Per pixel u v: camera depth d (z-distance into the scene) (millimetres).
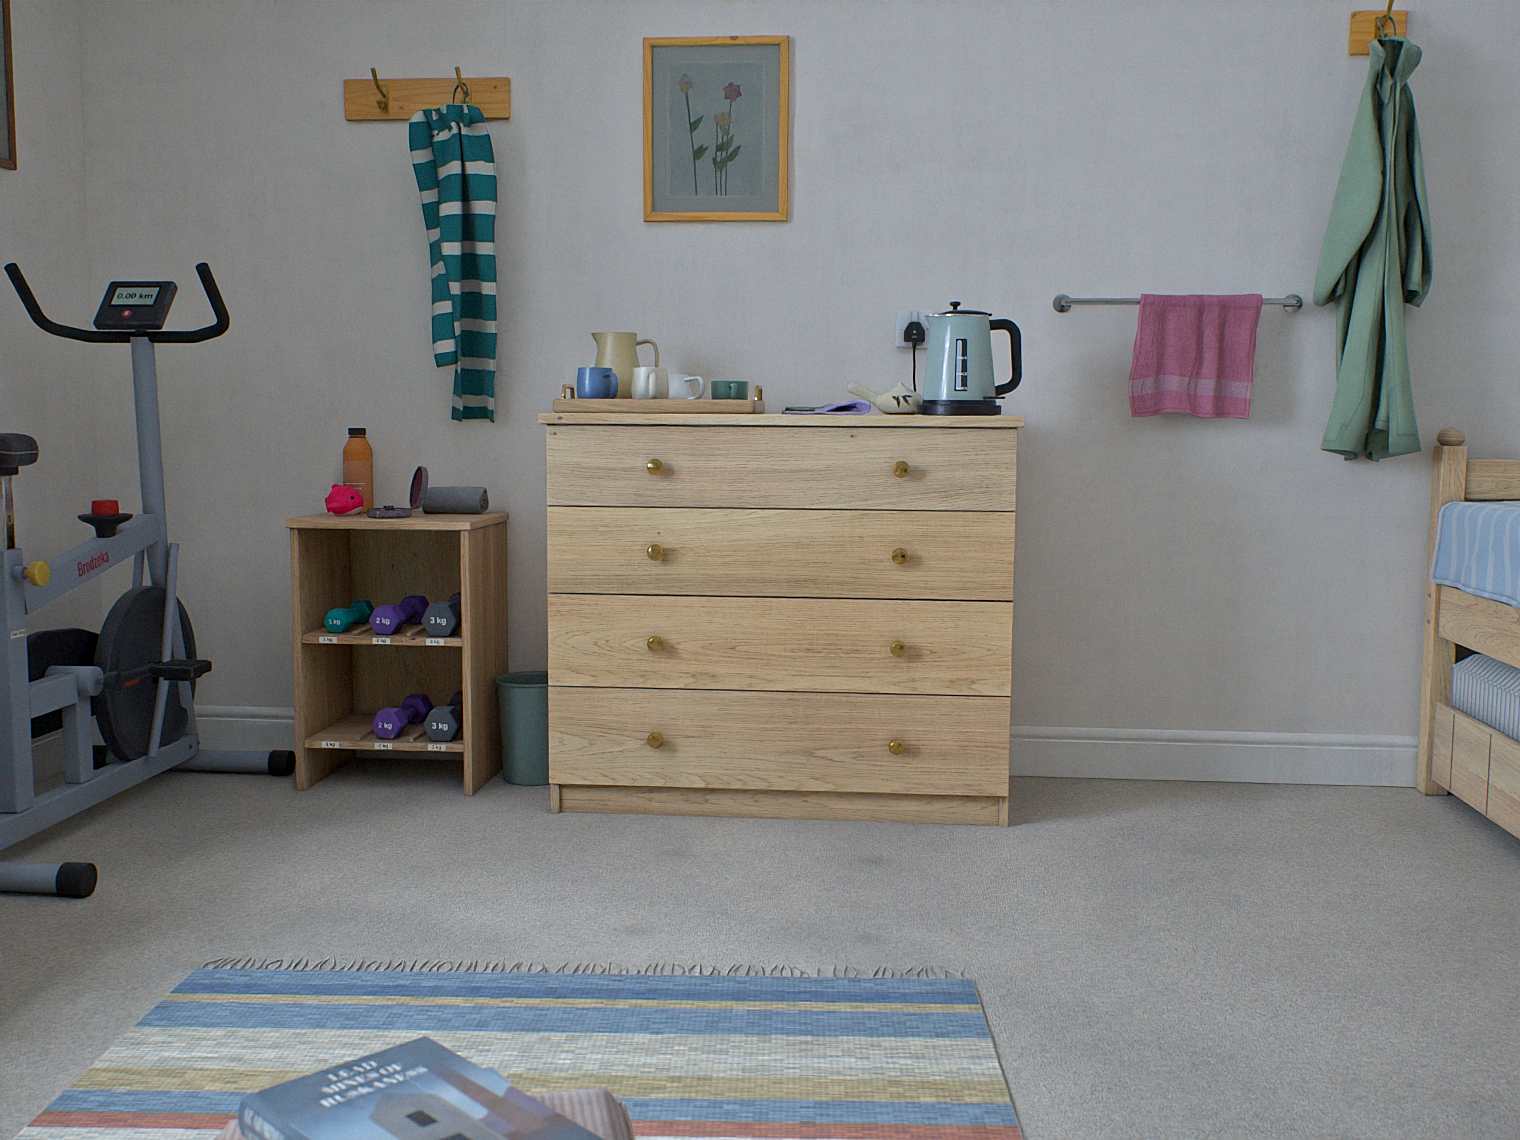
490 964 2305
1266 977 2273
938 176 3407
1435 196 3316
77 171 3550
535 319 3524
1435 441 3370
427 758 3645
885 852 2906
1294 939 2439
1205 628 3460
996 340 3434
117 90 3555
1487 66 3278
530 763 3391
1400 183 3211
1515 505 3069
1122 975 2278
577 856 2866
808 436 3018
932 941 2418
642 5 3426
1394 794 3379
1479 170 3302
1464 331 3340
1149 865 2834
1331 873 2792
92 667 2987
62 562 2921
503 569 3535
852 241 3439
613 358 3248
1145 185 3368
